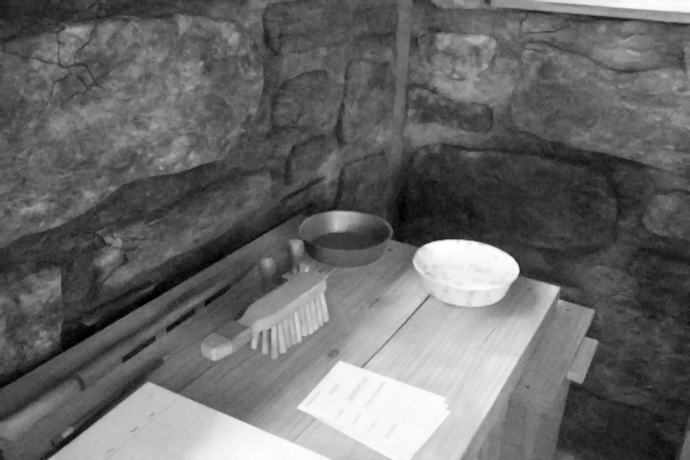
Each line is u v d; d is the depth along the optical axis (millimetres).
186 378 754
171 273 987
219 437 645
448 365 790
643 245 1350
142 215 909
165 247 933
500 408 775
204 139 948
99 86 765
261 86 1033
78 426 670
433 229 1593
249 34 982
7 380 753
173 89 869
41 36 686
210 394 729
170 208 942
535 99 1333
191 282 957
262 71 1025
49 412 681
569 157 1366
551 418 1323
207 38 904
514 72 1345
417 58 1448
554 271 1467
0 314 725
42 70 695
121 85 792
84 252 839
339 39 1200
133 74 804
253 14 991
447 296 909
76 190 777
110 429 652
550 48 1280
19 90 677
